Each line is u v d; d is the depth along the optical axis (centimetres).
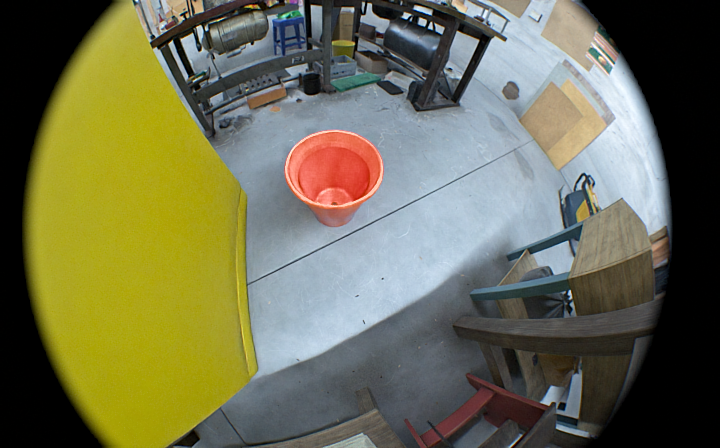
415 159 94.7
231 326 48.5
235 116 102.2
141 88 15.7
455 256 77.1
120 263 15.8
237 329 51.5
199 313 35.5
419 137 101.6
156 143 24.8
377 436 34.9
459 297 70.7
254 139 94.2
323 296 68.7
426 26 65.7
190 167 38.8
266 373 56.2
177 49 48.4
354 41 119.3
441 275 73.8
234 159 88.8
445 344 63.6
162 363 18.4
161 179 27.8
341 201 81.3
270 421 47.9
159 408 11.7
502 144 111.9
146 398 10.4
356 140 59.4
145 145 21.6
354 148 61.6
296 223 78.1
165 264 27.7
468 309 68.9
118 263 15.3
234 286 57.0
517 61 97.6
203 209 45.1
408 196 86.0
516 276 59.2
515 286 46.5
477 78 160.6
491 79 144.1
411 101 111.7
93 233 10.4
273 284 68.9
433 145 100.3
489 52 120.3
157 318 21.7
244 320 57.9
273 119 100.7
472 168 97.0
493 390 39.8
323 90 112.0
